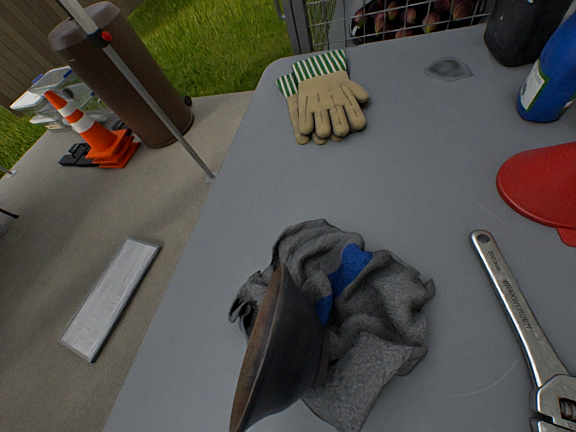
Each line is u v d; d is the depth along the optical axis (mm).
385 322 258
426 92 429
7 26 3347
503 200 301
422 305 254
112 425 292
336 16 982
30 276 1570
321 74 503
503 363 227
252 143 487
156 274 1306
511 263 265
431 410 224
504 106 370
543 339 220
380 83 474
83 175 2024
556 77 293
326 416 210
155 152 1906
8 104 3405
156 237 1444
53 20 3802
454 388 228
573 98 305
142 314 1206
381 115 430
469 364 233
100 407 1033
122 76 1482
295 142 455
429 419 222
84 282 1417
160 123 1766
